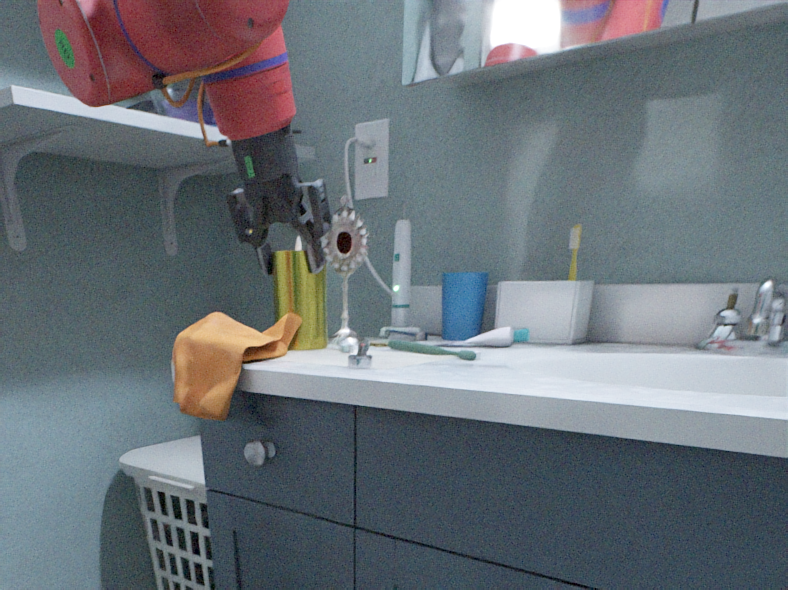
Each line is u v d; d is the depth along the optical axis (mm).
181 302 1392
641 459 554
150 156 1151
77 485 1321
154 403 1407
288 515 849
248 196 842
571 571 627
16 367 1170
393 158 1127
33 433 1225
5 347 1148
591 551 608
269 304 1407
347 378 680
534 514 632
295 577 892
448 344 989
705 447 494
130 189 1243
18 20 1034
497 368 708
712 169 861
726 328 843
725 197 862
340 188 1209
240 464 874
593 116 924
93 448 1326
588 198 962
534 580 656
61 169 1140
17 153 1029
